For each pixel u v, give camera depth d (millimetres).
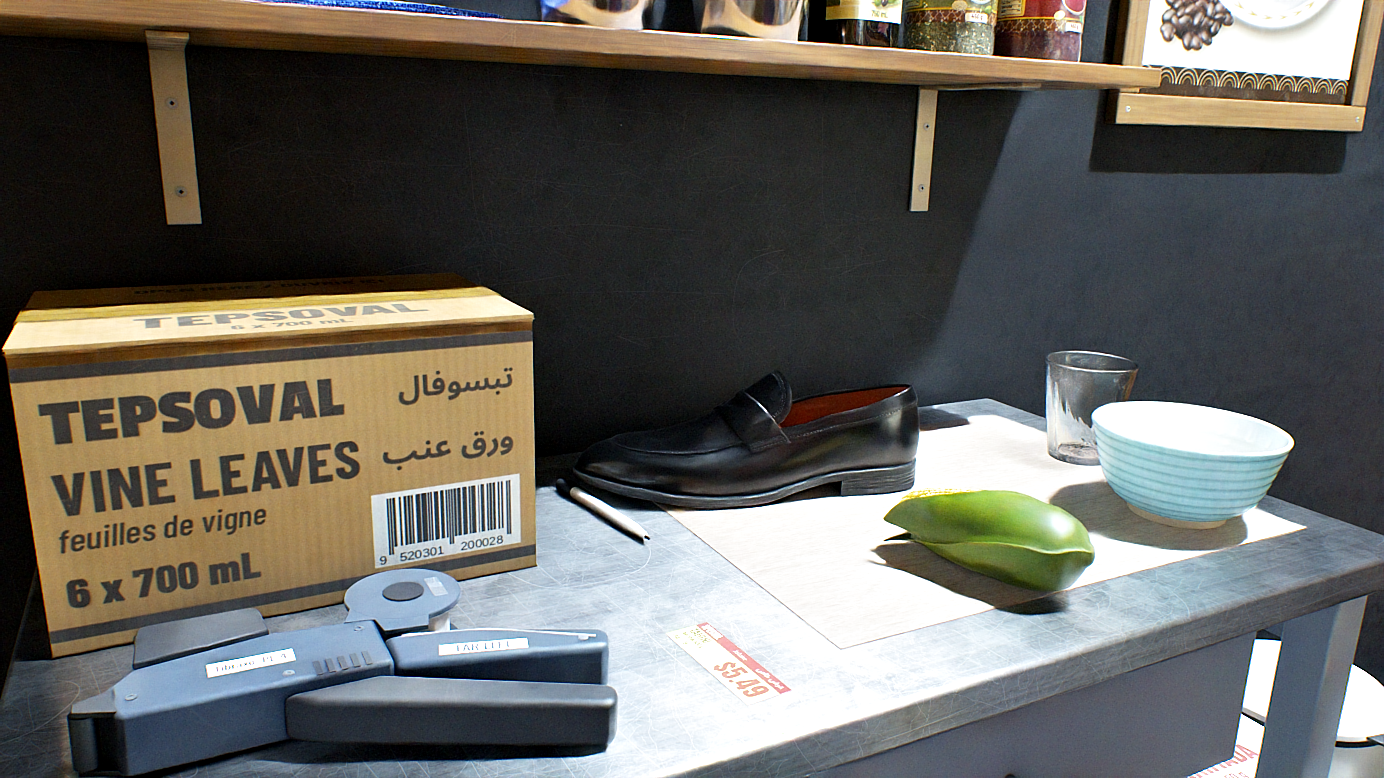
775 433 827
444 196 859
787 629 626
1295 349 1492
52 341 542
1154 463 773
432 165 848
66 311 623
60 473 549
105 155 738
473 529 675
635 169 935
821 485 878
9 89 702
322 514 622
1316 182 1419
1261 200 1372
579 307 942
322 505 620
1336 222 1464
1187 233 1317
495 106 861
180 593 593
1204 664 700
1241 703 735
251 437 591
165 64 737
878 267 1094
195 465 580
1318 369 1533
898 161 1072
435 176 852
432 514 657
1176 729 703
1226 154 1315
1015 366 1228
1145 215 1271
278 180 796
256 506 602
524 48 684
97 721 462
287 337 587
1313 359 1520
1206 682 707
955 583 694
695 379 1020
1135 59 1174
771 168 1002
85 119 727
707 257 992
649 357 989
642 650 596
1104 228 1243
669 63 802
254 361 583
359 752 493
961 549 688
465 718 488
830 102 1015
